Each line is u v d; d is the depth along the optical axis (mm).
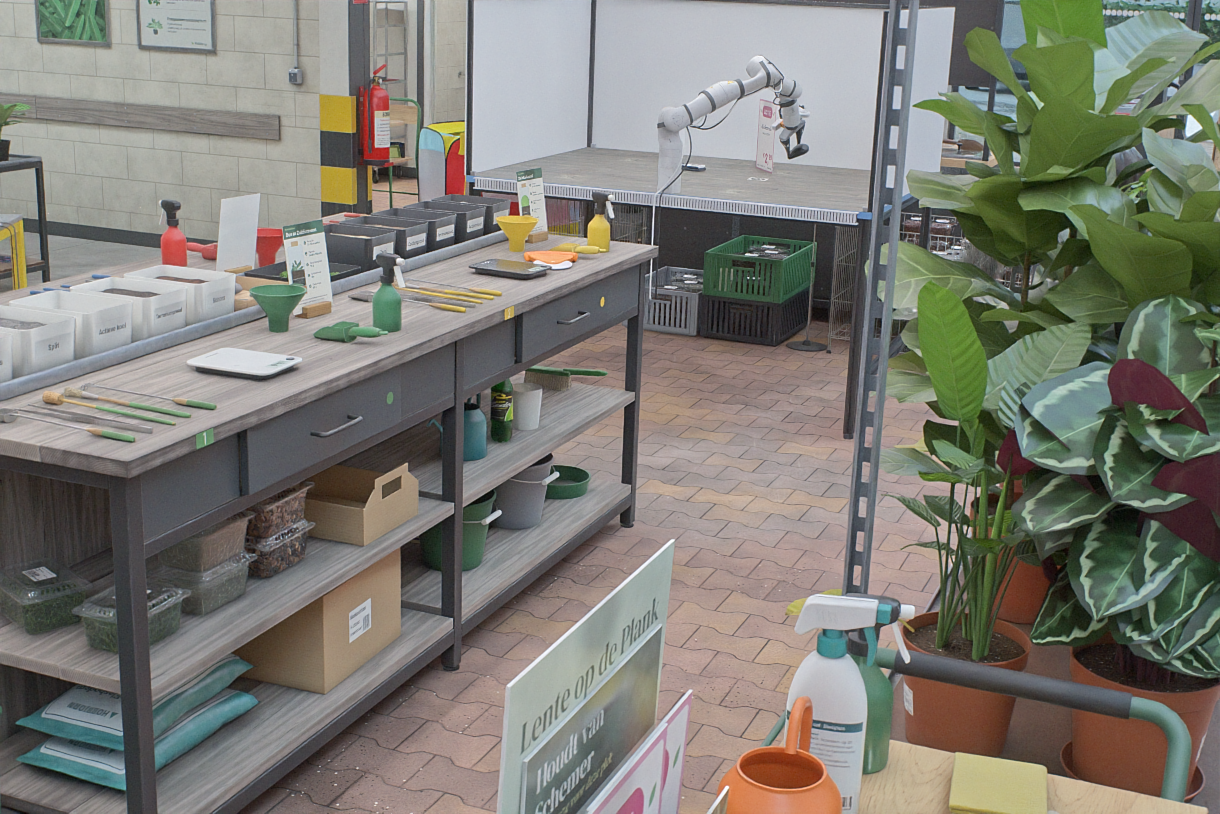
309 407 3175
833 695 1642
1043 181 2460
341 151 8773
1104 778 2194
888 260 2010
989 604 2271
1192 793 2226
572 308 4351
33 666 2953
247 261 4189
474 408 4276
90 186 9576
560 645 1057
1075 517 1989
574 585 4595
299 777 3467
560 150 7332
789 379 7006
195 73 9085
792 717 1558
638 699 1230
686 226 8318
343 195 8837
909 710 2325
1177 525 2012
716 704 3887
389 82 12417
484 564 4325
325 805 3358
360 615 3637
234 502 3013
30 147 9682
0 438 2747
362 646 3667
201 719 3262
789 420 6367
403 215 4675
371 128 8704
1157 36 3059
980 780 1736
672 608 4458
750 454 5901
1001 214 2590
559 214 10976
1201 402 2049
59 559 3353
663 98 7433
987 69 2800
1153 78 2950
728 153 7379
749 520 5194
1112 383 2020
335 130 8755
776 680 4031
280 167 9016
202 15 8964
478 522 4207
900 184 1992
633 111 7504
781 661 4143
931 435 2717
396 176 12971
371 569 3660
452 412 3821
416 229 4380
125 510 2715
